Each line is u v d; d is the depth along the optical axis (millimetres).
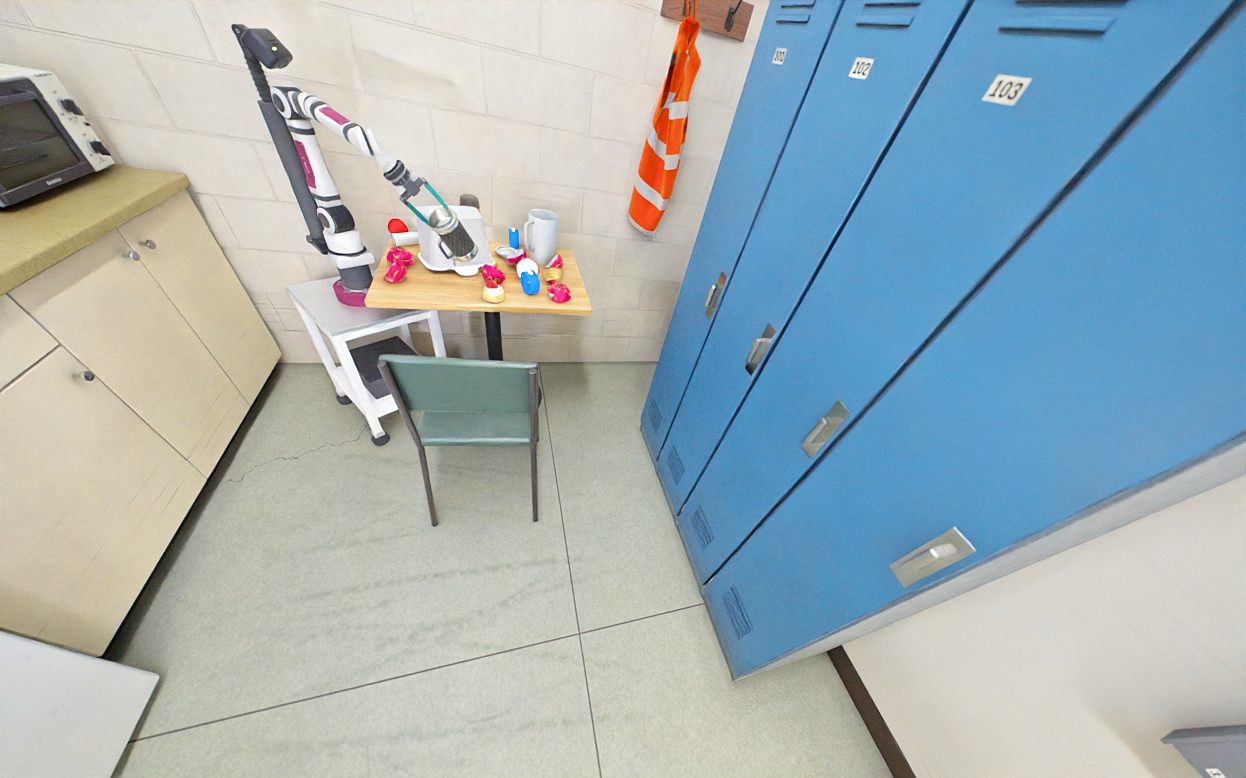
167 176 1255
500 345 1820
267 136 1324
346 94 1299
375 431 1628
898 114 656
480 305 1361
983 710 966
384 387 1604
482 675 1189
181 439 1252
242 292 1586
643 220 1768
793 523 958
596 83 1447
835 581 841
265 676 1088
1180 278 393
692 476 1481
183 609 1159
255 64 995
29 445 855
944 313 604
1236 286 363
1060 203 485
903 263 662
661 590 1491
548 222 1558
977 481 574
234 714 1023
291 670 1109
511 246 1702
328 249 1284
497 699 1154
